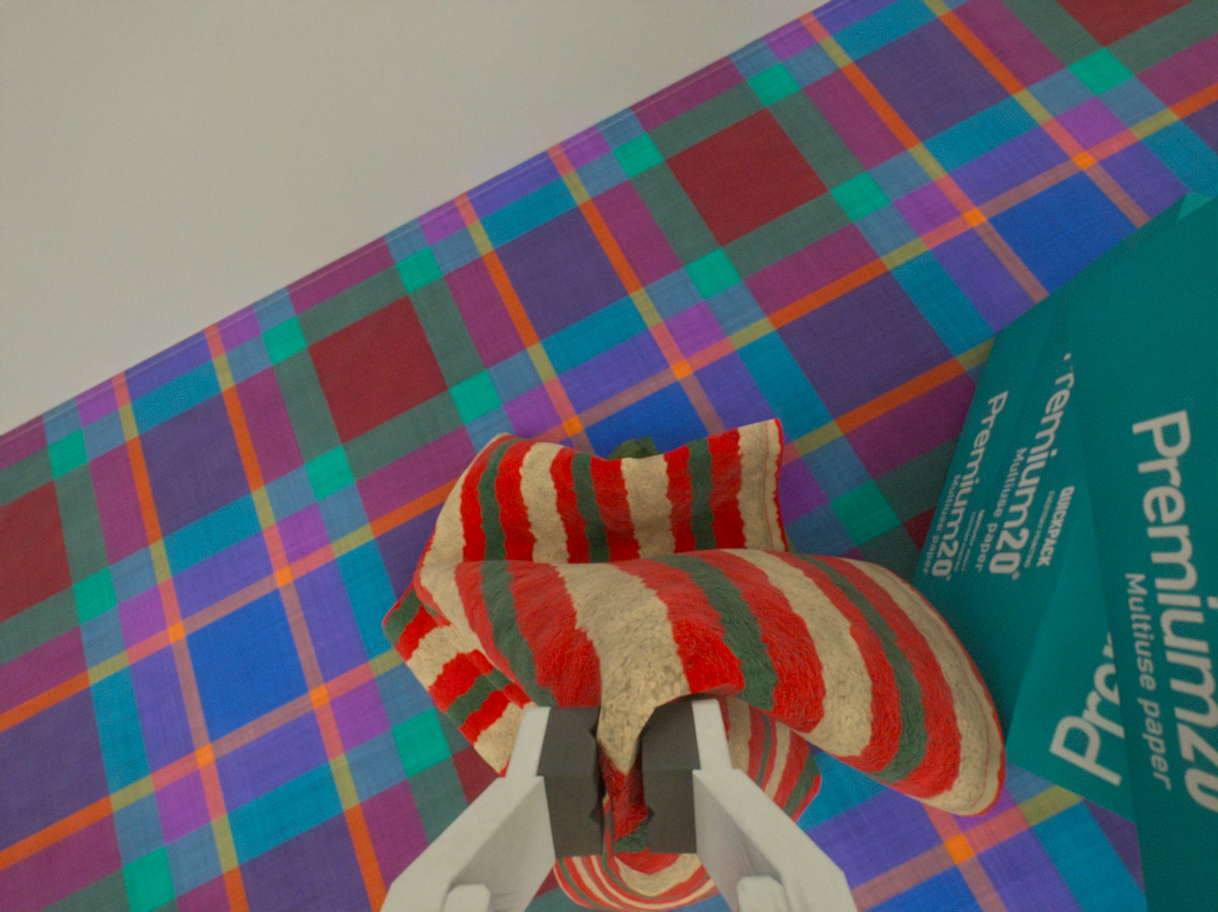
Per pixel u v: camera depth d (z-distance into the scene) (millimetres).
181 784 305
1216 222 132
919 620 176
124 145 259
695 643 105
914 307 315
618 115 376
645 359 330
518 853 80
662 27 334
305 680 310
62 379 361
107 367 370
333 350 361
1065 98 334
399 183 347
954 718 145
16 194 256
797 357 317
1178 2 340
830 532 291
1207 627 131
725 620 117
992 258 316
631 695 92
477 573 214
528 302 350
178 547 341
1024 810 251
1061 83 337
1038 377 233
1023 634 170
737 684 102
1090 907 239
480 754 279
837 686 122
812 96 359
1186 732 135
